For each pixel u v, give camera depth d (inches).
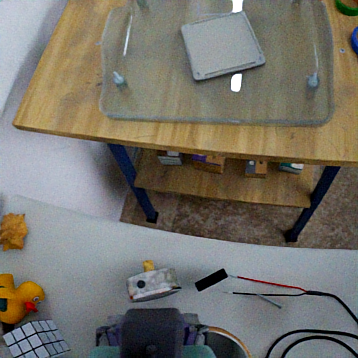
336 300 10.86
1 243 18.24
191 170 33.40
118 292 15.13
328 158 12.81
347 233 33.08
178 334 3.55
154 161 35.42
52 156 27.89
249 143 14.75
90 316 14.78
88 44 22.08
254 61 16.36
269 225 38.55
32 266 17.41
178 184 33.08
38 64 22.79
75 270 16.53
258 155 14.35
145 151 36.43
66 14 24.77
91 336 14.08
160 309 4.40
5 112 22.30
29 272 17.24
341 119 13.43
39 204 19.61
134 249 16.19
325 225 35.15
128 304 14.60
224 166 32.33
